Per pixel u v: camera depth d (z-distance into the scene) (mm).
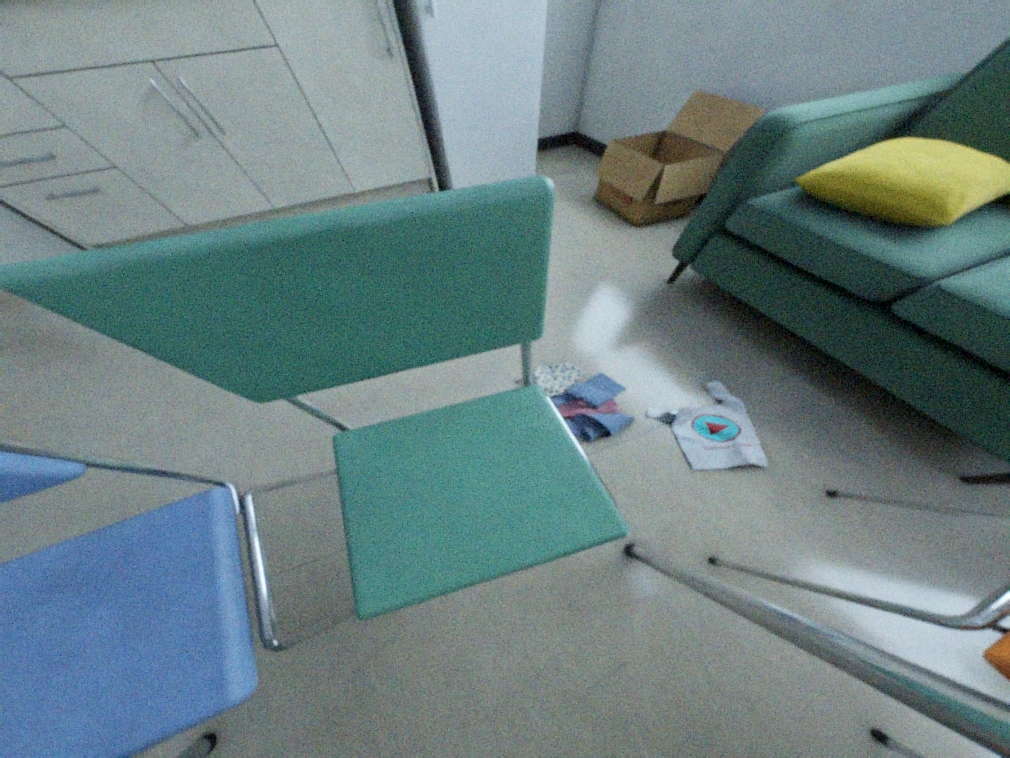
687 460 807
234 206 1341
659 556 566
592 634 619
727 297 1155
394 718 564
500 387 968
